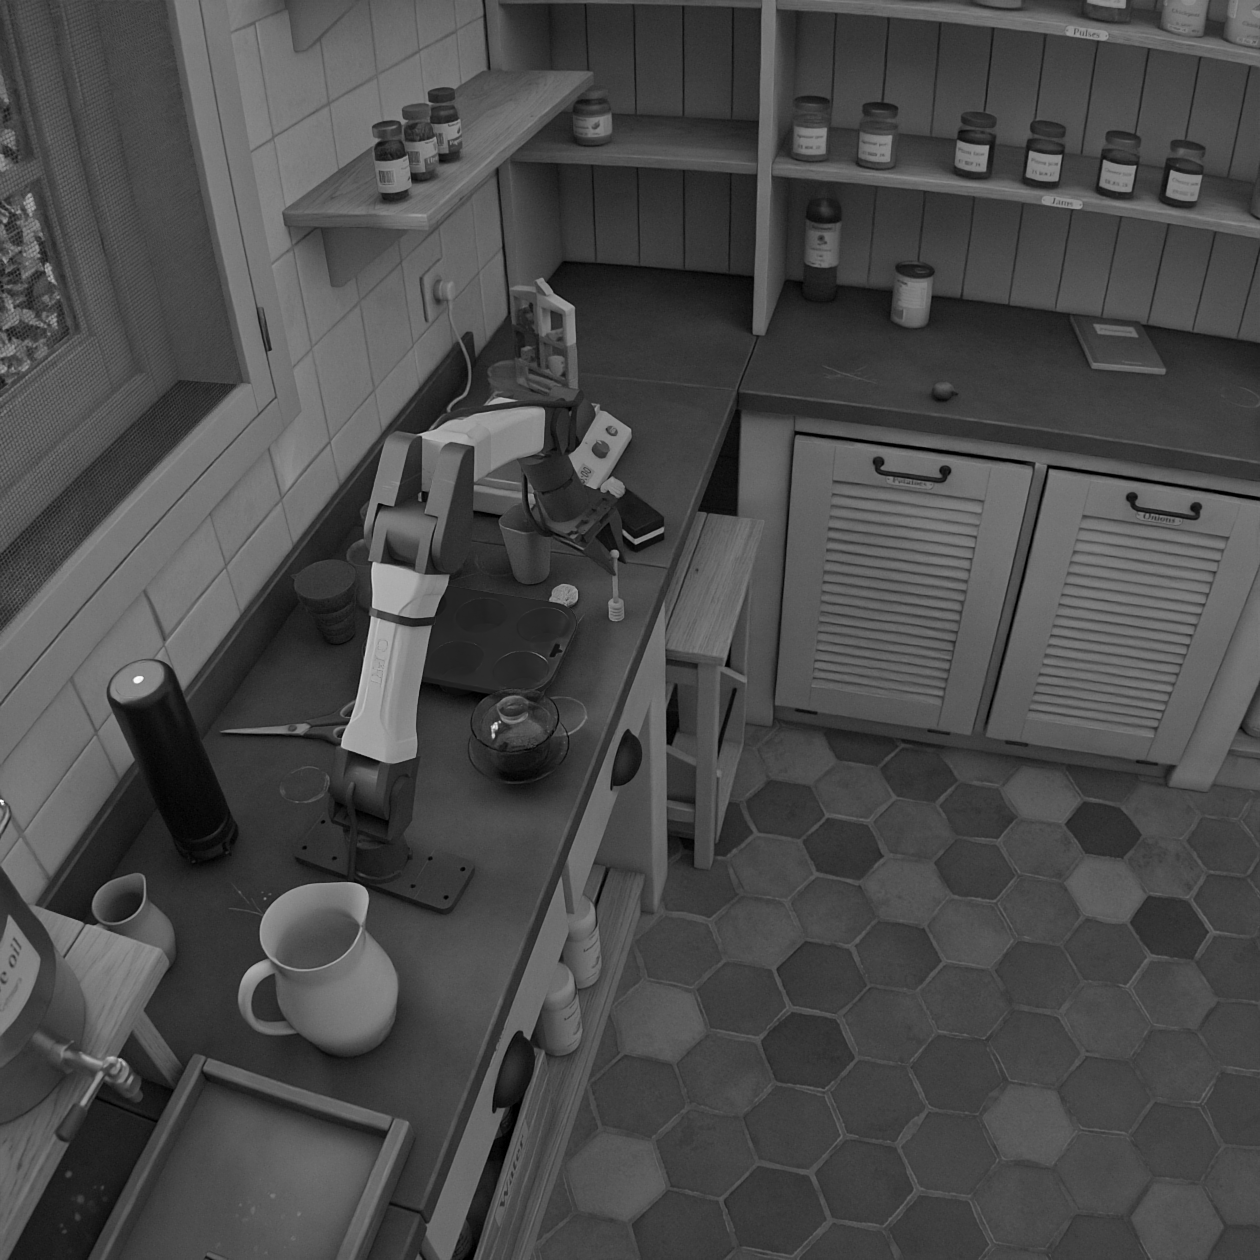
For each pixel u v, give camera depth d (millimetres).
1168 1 1604
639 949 2107
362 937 962
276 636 1506
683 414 1918
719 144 2013
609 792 1499
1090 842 2257
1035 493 1991
